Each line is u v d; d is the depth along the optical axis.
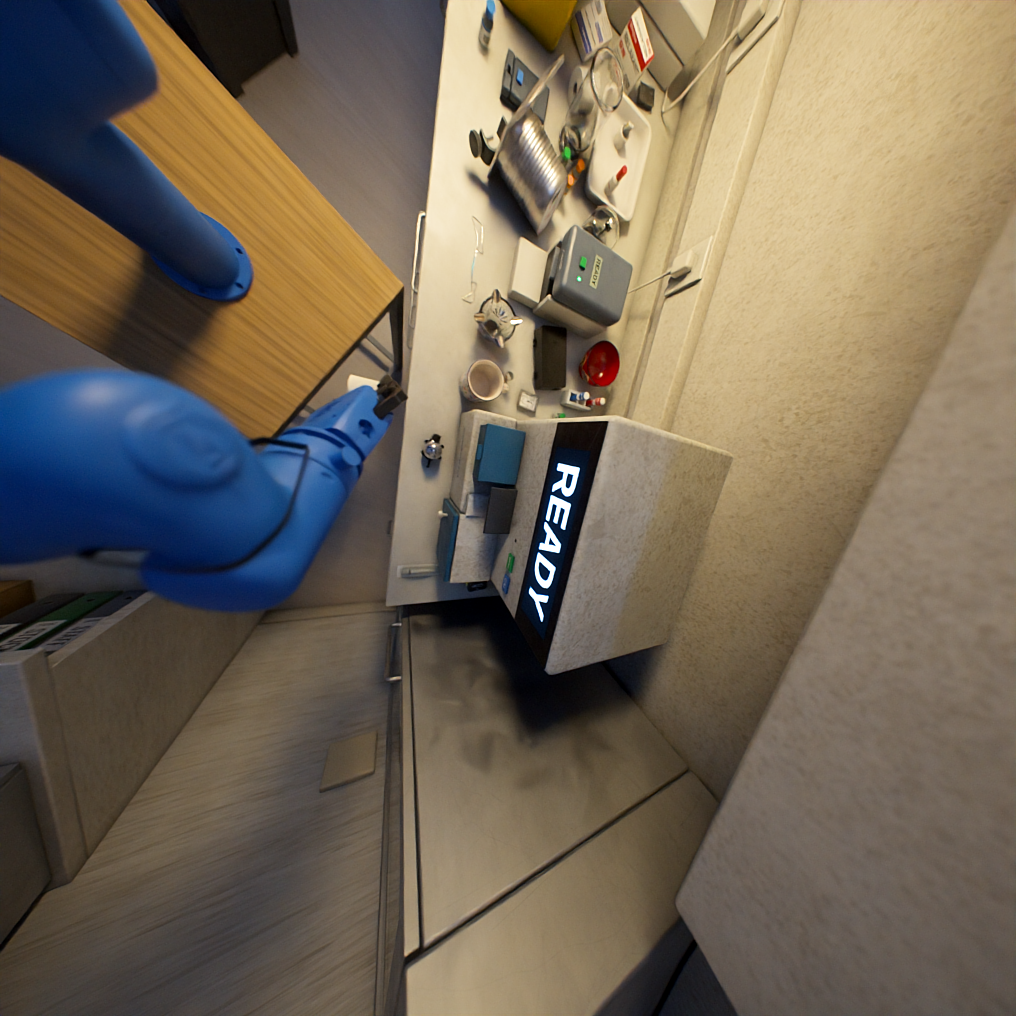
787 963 0.180
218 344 0.447
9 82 0.183
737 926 0.205
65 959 0.473
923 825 0.141
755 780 0.203
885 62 0.375
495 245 0.562
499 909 0.303
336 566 1.420
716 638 0.498
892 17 0.373
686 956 0.405
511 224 0.564
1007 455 0.130
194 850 0.610
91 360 0.910
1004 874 0.122
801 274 0.436
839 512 0.375
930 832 0.139
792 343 0.438
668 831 0.398
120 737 0.618
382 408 0.285
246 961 0.501
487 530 0.506
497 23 0.471
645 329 0.693
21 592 0.793
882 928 0.149
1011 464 0.129
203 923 0.529
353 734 0.892
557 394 0.719
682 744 0.535
